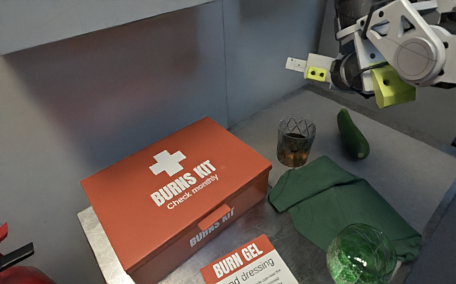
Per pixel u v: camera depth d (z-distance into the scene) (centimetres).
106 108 51.3
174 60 56.2
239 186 45.2
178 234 39.3
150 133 61.6
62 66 42.7
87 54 44.3
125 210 42.4
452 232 137.4
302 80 96.1
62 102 45.3
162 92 58.2
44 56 40.3
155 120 60.7
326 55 85.6
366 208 49.7
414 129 69.6
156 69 54.4
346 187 54.3
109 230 39.7
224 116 76.5
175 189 45.3
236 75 71.4
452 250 130.1
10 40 25.3
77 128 49.4
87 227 51.1
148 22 48.5
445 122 66.9
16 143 43.6
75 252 64.0
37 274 48.8
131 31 47.3
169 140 55.4
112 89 50.2
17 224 50.6
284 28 75.1
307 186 53.3
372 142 66.1
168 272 43.0
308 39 85.9
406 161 60.6
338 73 38.4
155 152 52.7
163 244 38.1
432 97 66.7
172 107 62.2
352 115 75.2
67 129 48.2
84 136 51.1
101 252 47.1
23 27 25.5
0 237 38.6
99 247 47.8
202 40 58.5
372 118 74.1
